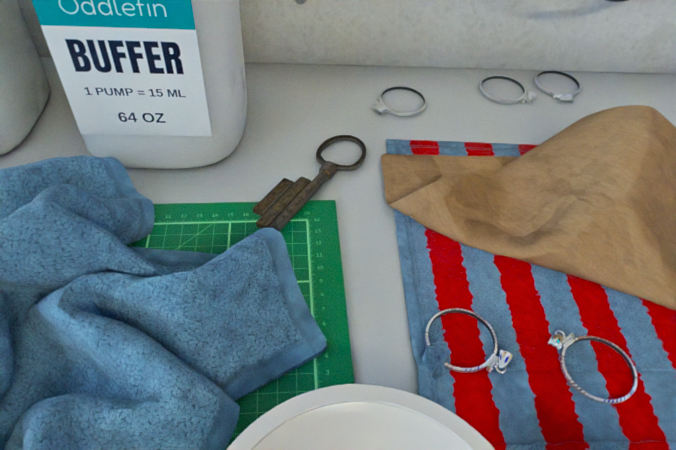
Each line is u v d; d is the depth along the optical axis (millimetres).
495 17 471
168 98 349
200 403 248
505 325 321
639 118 362
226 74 362
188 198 381
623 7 467
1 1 370
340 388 238
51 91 456
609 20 475
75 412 233
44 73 442
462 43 488
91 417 232
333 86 478
